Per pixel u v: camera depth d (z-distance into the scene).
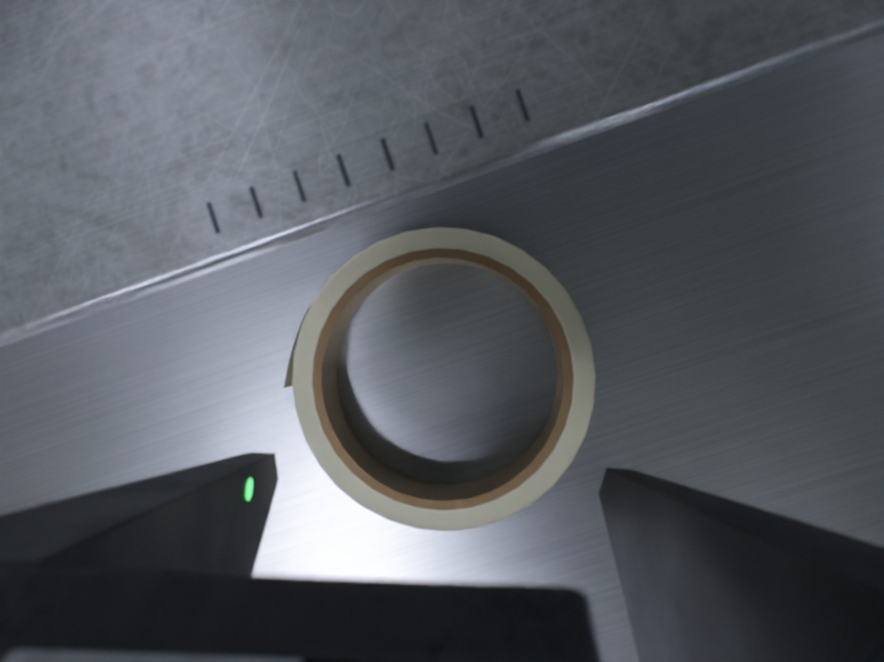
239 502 0.124
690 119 0.204
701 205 0.203
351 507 0.214
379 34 0.141
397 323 0.212
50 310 0.148
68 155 0.147
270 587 0.053
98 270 0.147
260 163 0.144
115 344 0.220
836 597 0.069
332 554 0.214
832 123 0.200
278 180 0.143
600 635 0.207
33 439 0.223
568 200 0.207
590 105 0.137
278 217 0.143
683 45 0.136
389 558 0.213
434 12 0.140
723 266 0.203
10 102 0.149
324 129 0.142
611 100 0.137
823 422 0.201
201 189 0.145
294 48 0.143
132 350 0.220
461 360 0.210
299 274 0.215
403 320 0.212
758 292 0.202
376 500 0.194
